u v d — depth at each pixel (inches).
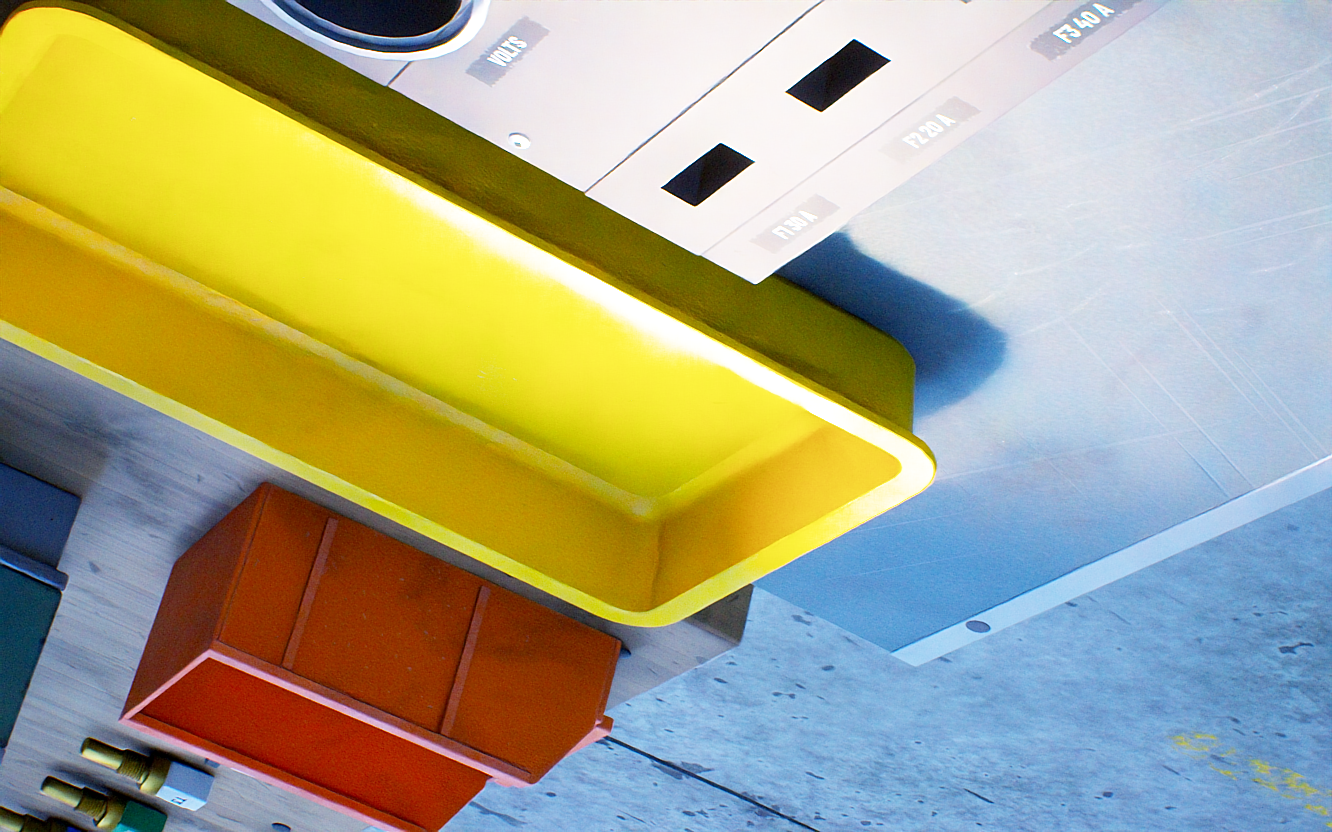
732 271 29.73
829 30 25.74
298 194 33.40
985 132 29.57
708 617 42.15
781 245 29.06
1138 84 28.29
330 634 40.46
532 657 42.08
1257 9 26.88
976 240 31.37
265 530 40.54
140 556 44.27
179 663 40.59
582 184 28.90
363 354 36.52
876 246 31.92
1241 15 27.01
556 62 27.12
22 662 41.09
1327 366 32.05
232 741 43.38
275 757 43.66
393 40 27.40
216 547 41.78
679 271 31.78
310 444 36.27
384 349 36.28
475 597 41.95
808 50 26.08
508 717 41.48
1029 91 25.89
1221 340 32.06
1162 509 35.78
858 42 26.88
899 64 25.96
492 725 41.29
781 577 39.91
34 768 54.43
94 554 44.61
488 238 30.31
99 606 46.47
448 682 41.18
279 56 29.85
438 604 41.58
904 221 31.36
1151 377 33.08
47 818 56.99
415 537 41.42
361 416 36.77
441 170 30.42
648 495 38.25
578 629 42.69
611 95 27.40
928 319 33.04
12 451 41.89
